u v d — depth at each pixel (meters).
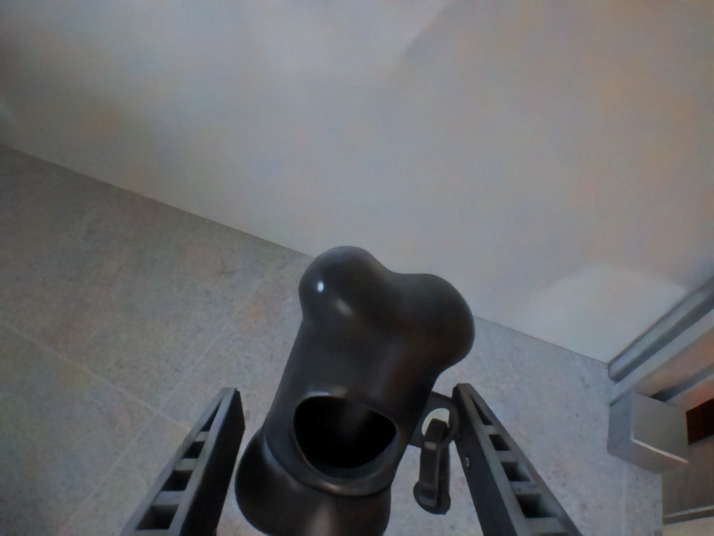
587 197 0.237
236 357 0.349
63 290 0.402
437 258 0.336
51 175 0.530
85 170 0.518
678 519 0.752
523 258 0.294
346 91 0.258
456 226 0.300
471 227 0.295
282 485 0.095
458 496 0.276
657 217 0.227
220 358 0.349
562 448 0.295
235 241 0.443
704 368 0.253
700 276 0.242
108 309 0.385
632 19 0.170
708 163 0.196
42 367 0.346
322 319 0.086
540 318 0.334
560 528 0.076
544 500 0.082
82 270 0.419
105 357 0.351
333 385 0.088
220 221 0.457
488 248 0.302
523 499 0.084
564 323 0.325
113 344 0.360
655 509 0.269
